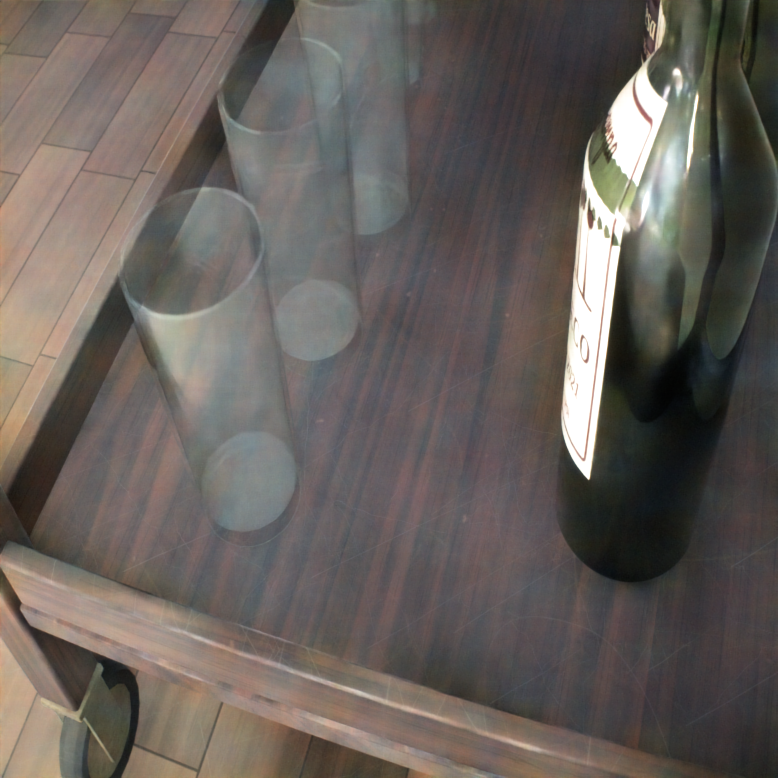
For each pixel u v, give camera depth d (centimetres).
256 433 52.3
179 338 56.4
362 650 45.0
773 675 42.5
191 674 44.9
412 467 50.4
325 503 49.6
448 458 50.5
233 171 64.1
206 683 44.7
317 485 50.2
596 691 43.0
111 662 60.8
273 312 56.9
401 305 56.5
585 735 38.4
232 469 51.1
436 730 39.9
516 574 46.5
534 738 38.5
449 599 46.1
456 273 57.5
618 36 69.4
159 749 64.0
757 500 47.6
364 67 69.3
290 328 56.2
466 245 58.7
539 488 49.1
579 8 71.6
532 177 61.6
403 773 62.1
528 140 63.6
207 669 44.0
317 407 52.9
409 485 49.8
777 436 49.6
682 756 40.9
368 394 53.1
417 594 46.4
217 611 46.6
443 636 45.1
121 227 92.5
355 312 56.4
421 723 39.9
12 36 113.4
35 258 91.2
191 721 65.0
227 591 47.2
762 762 40.4
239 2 112.3
